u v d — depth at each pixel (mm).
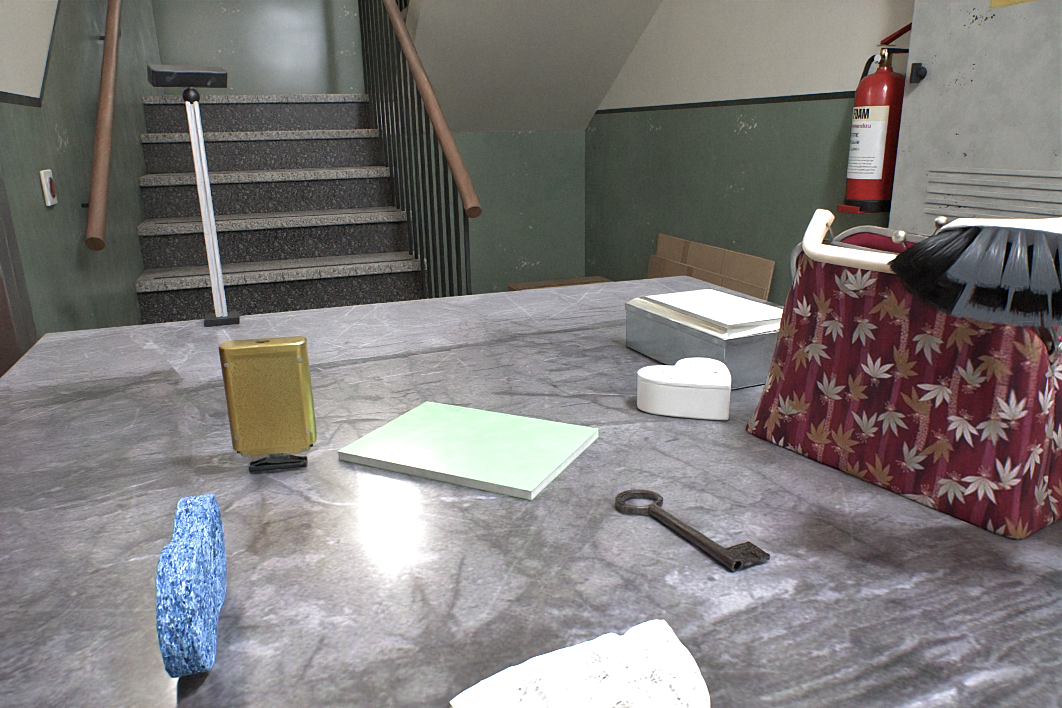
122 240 2693
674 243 3565
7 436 897
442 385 1044
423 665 496
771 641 512
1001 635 513
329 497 729
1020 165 1712
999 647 501
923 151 1954
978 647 502
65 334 1363
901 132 2013
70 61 2205
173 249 3119
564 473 769
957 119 1850
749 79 2936
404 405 970
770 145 2863
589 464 788
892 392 706
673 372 929
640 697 431
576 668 471
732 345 975
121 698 473
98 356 1220
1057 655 492
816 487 727
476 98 3916
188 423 926
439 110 2576
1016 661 488
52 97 1947
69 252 1934
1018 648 500
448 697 468
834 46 2498
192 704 467
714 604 553
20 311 1446
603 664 473
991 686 467
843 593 562
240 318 1454
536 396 992
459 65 3631
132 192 3039
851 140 2253
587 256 4598
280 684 482
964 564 596
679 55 3384
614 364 1119
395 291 3180
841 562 602
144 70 3875
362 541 649
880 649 502
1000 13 1715
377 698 468
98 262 2259
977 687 466
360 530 667
